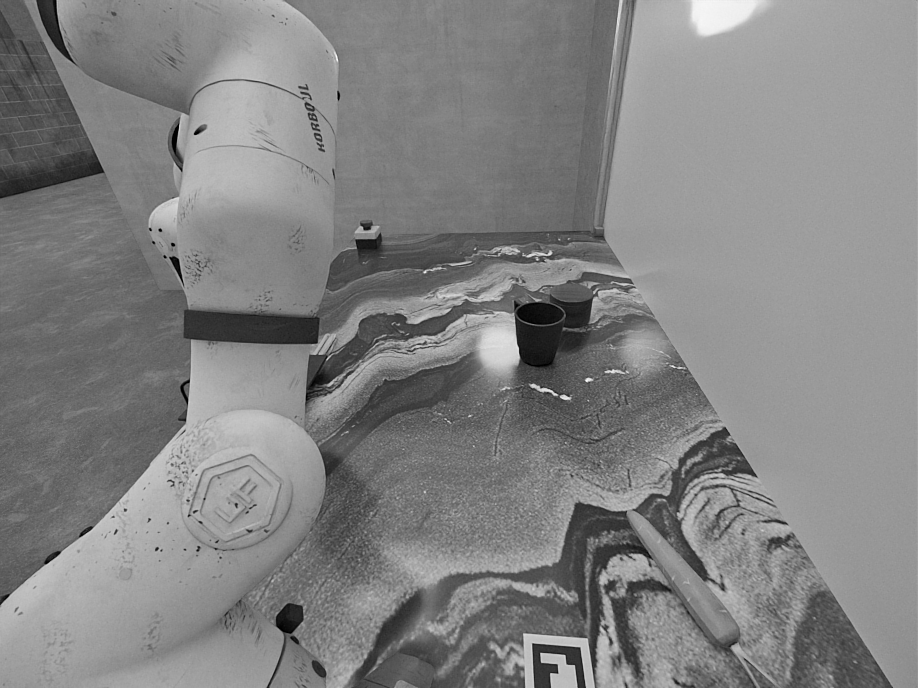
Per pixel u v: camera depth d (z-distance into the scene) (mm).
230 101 226
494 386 726
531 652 392
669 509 511
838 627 398
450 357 807
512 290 1041
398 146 2424
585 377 736
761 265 540
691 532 485
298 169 233
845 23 411
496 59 2158
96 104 2451
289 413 296
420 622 418
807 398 459
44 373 2238
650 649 390
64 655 153
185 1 215
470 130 2345
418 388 731
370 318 952
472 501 533
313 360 772
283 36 242
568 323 870
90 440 1790
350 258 1277
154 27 213
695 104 722
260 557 178
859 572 392
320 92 256
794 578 437
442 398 705
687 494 528
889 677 362
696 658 382
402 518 517
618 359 777
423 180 2513
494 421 653
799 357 471
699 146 707
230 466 172
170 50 221
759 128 546
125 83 232
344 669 387
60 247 4107
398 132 2384
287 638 214
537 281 1079
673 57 814
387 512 525
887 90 367
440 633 409
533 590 439
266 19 238
